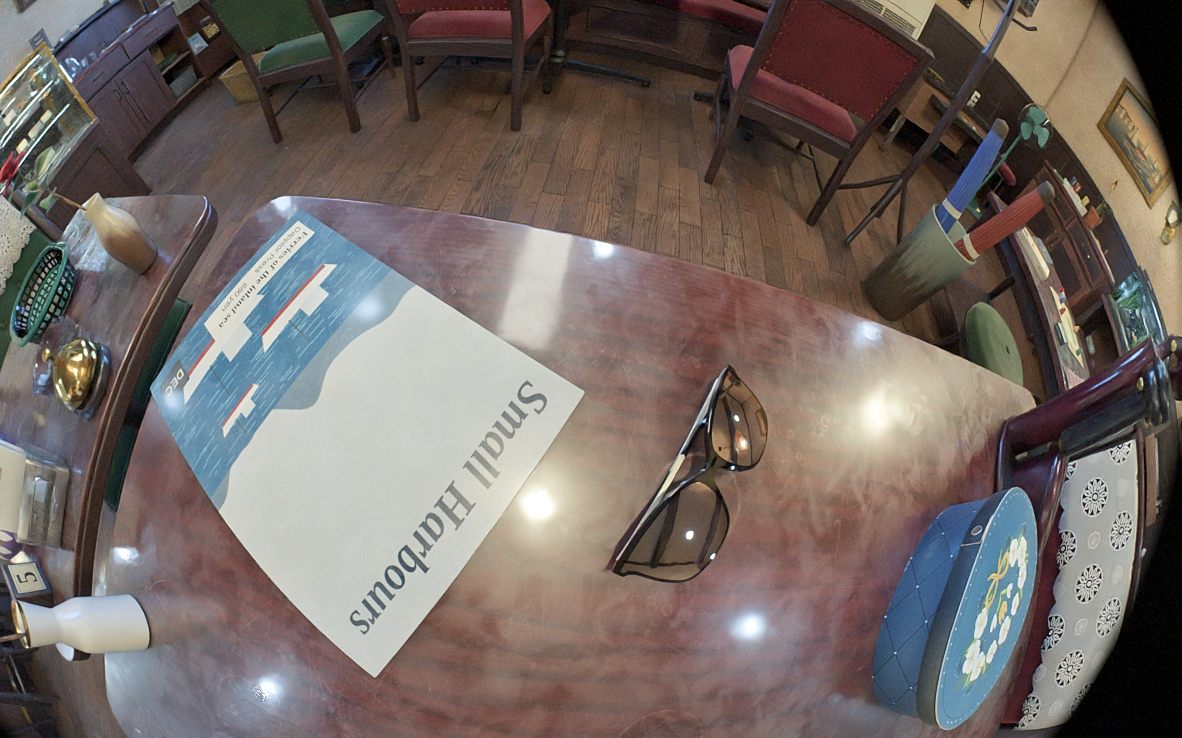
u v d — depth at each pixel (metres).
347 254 0.262
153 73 1.347
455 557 0.177
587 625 0.165
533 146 1.278
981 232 0.525
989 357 0.447
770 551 0.177
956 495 0.172
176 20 1.285
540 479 0.202
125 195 1.057
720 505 0.170
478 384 0.219
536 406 0.213
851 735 0.098
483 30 1.051
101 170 0.870
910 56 0.469
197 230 0.300
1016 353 0.436
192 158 1.424
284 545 0.173
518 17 0.939
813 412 0.215
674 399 0.222
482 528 0.184
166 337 0.550
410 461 0.199
